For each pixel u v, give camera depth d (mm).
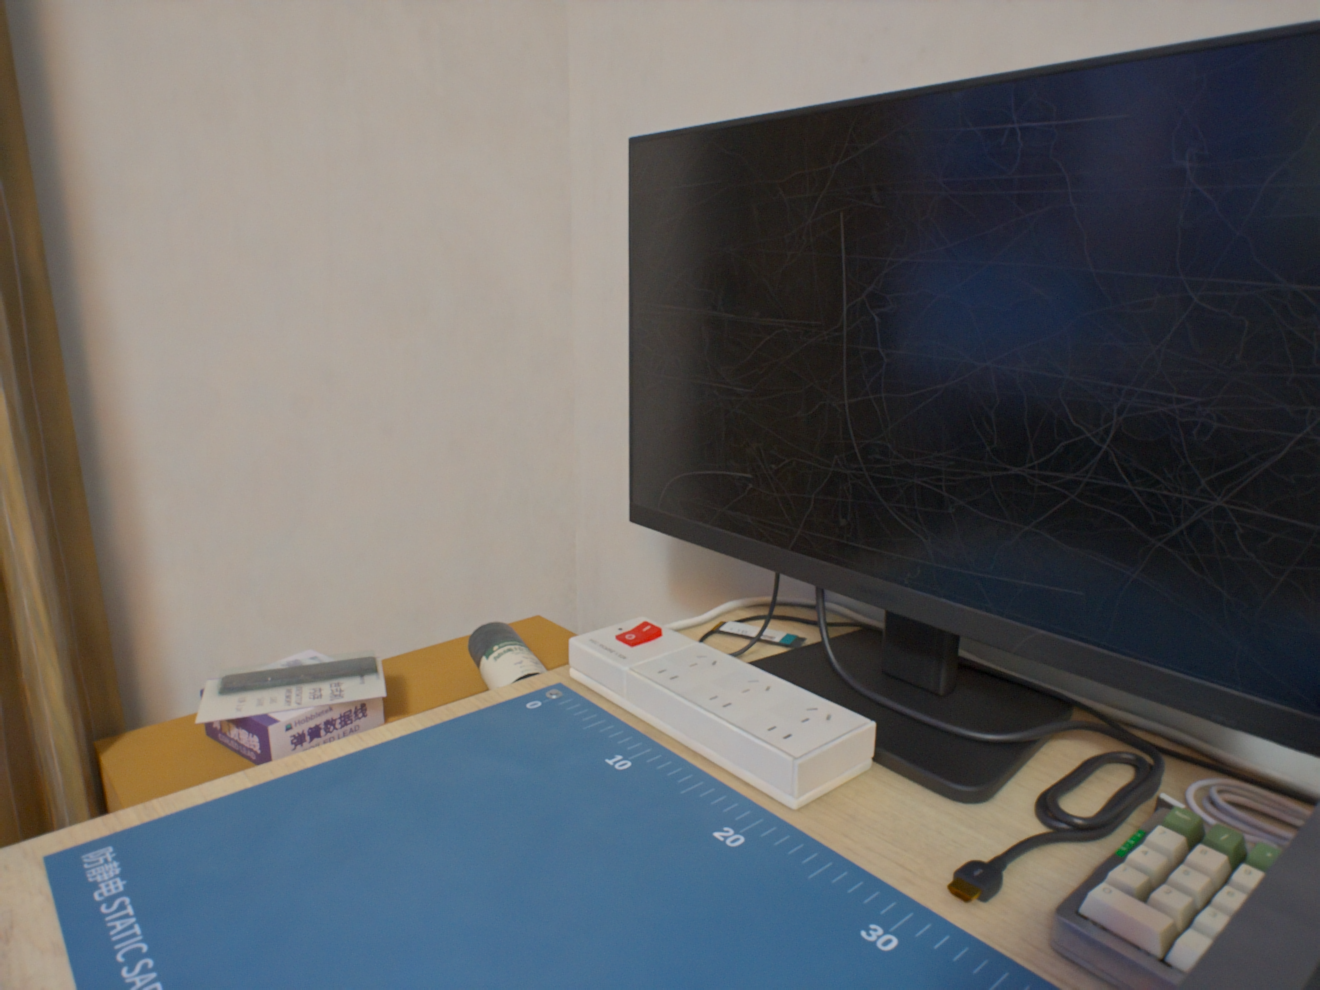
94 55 725
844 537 607
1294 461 398
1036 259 475
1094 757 559
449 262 964
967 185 498
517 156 992
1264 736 424
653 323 726
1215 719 440
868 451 580
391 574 992
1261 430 407
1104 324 453
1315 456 392
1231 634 430
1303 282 385
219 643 884
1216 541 429
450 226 957
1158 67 415
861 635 734
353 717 779
